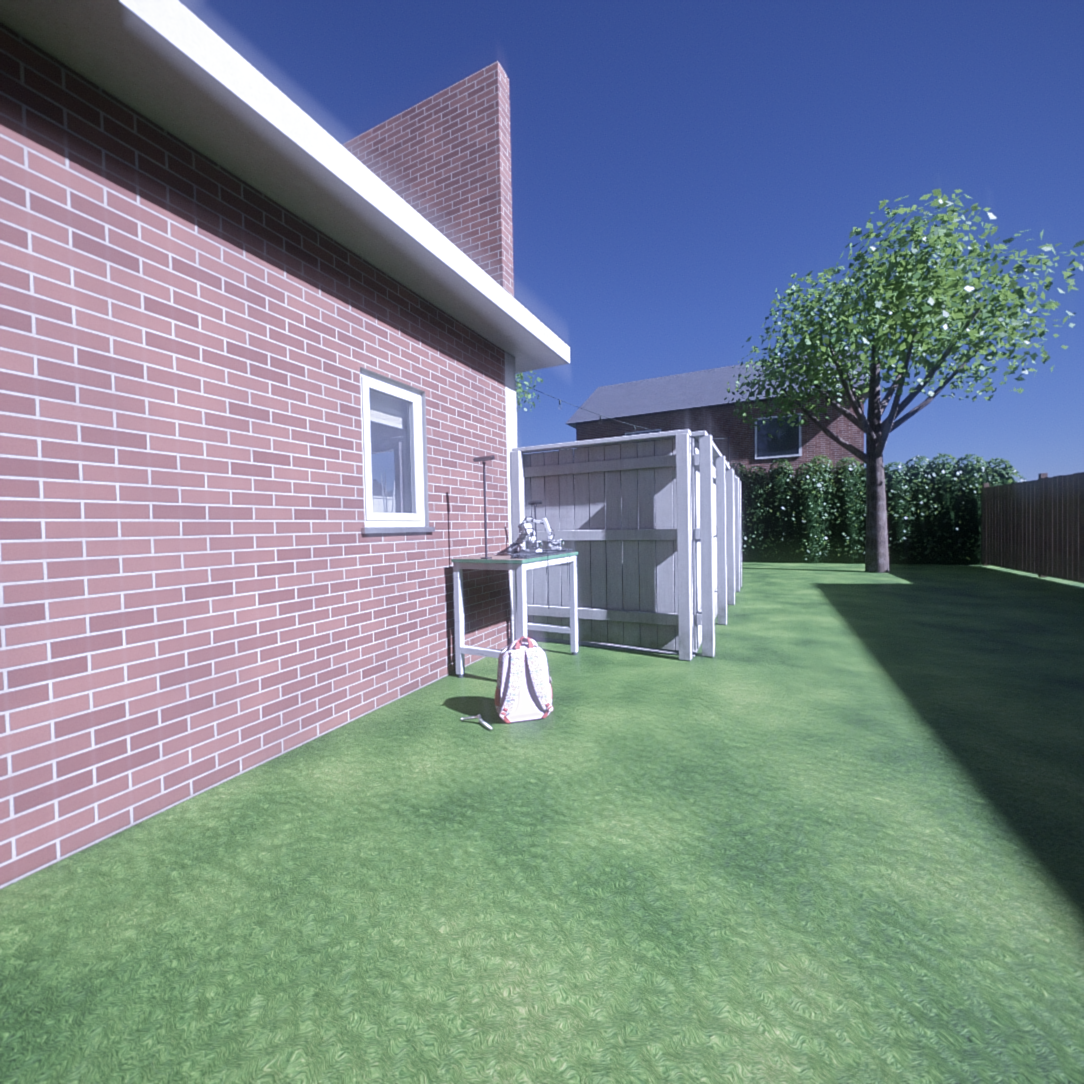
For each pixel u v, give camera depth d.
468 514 3.705
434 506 3.327
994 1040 0.960
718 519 4.924
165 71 1.619
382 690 2.863
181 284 1.897
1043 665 3.372
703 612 3.763
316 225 2.449
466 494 3.683
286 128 1.889
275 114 1.847
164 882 1.448
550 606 4.289
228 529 2.054
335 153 2.104
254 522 2.158
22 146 1.493
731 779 1.961
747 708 2.708
